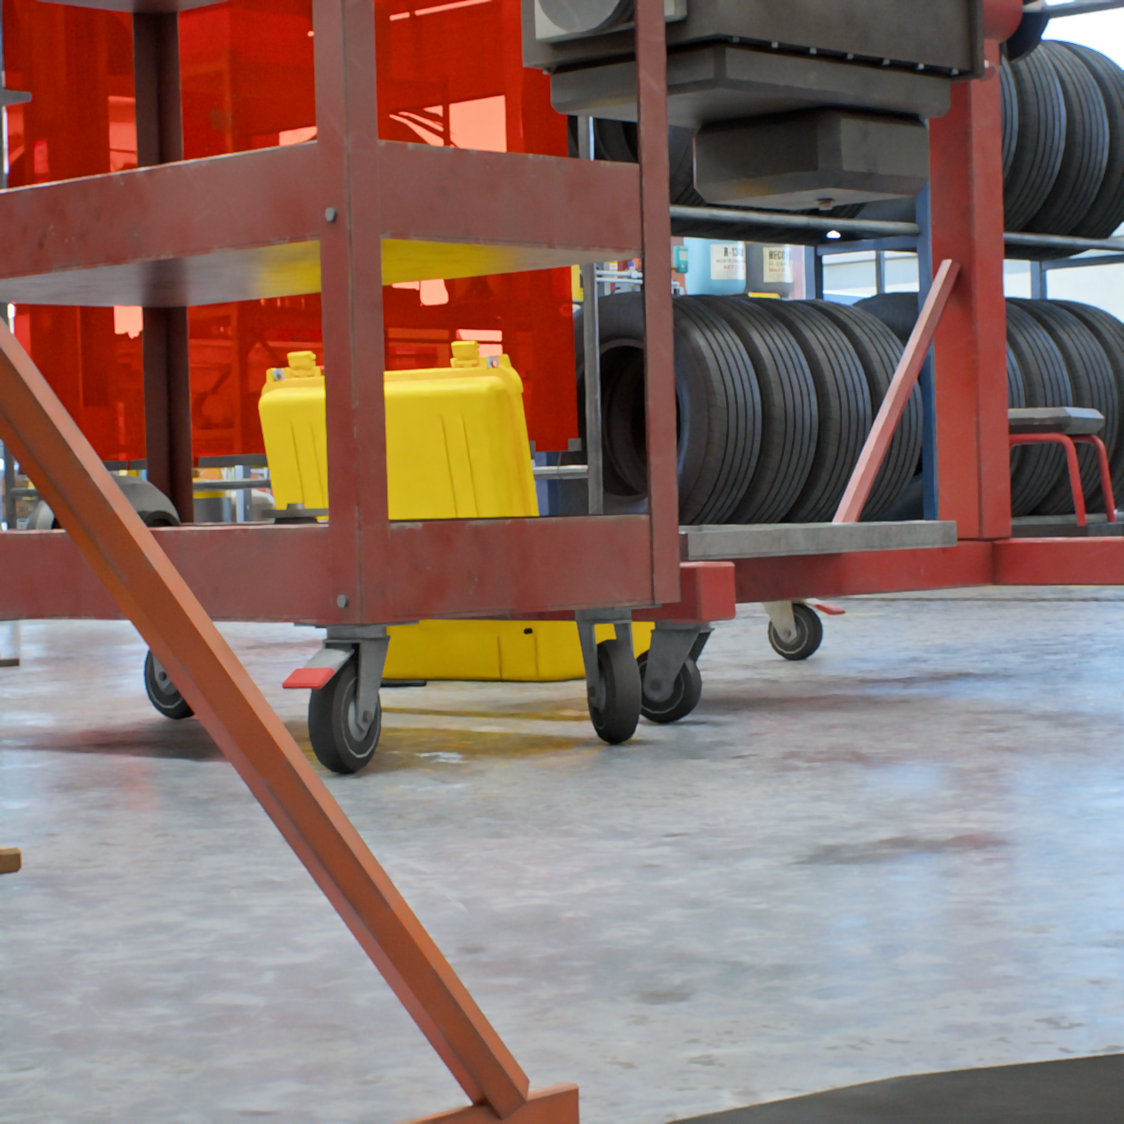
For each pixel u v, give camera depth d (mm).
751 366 7681
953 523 3415
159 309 3297
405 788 2391
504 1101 866
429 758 2664
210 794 2388
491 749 2741
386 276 2935
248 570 2590
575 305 9819
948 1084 177
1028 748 2591
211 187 2606
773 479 7767
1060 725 2827
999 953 1461
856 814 2105
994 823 2024
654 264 2761
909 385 3663
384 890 829
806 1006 1327
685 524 7662
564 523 2674
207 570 2629
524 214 2638
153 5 3229
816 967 1435
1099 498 9014
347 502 2492
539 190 2652
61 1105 1153
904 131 3490
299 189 2524
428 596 2549
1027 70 8575
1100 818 2035
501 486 3620
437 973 842
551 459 7857
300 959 1507
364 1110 1127
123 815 2243
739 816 2114
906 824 2033
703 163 3525
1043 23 3792
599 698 2753
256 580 2583
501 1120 870
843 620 5229
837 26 3341
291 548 2549
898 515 8594
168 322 3303
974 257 3731
